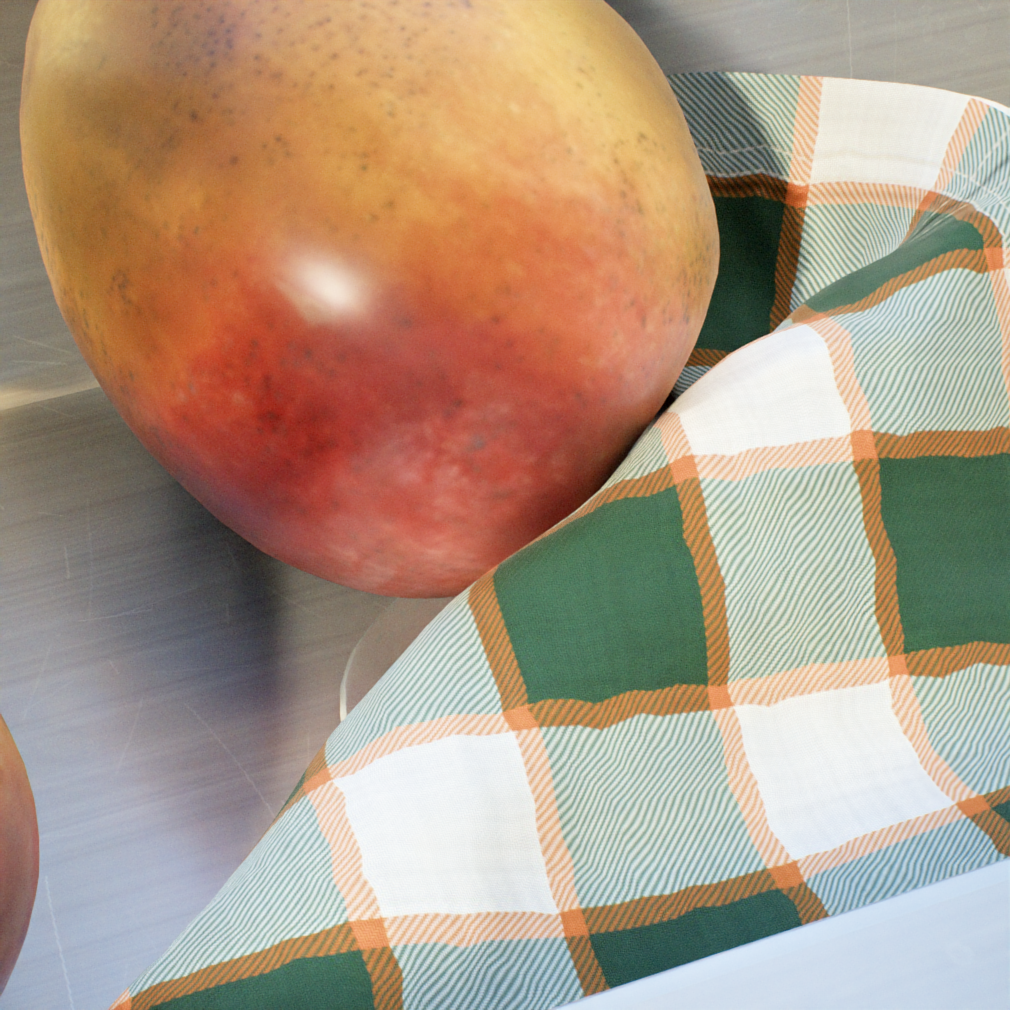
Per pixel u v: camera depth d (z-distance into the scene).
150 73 0.459
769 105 0.560
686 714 0.451
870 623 0.469
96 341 0.474
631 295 0.456
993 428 0.497
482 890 0.413
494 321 0.442
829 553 0.469
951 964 0.196
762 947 0.198
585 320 0.450
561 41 0.463
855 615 0.468
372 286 0.439
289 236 0.440
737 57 0.606
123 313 0.462
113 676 0.496
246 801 0.467
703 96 0.562
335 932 0.400
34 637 0.506
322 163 0.442
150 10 0.466
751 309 0.563
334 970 0.396
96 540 0.530
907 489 0.480
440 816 0.417
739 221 0.563
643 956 0.420
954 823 0.443
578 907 0.422
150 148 0.455
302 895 0.407
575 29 0.468
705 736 0.451
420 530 0.459
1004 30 0.631
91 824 0.463
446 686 0.437
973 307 0.499
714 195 0.562
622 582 0.452
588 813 0.432
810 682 0.463
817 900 0.430
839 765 0.457
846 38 0.615
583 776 0.434
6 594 0.517
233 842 0.459
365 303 0.439
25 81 0.493
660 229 0.462
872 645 0.469
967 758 0.462
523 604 0.447
